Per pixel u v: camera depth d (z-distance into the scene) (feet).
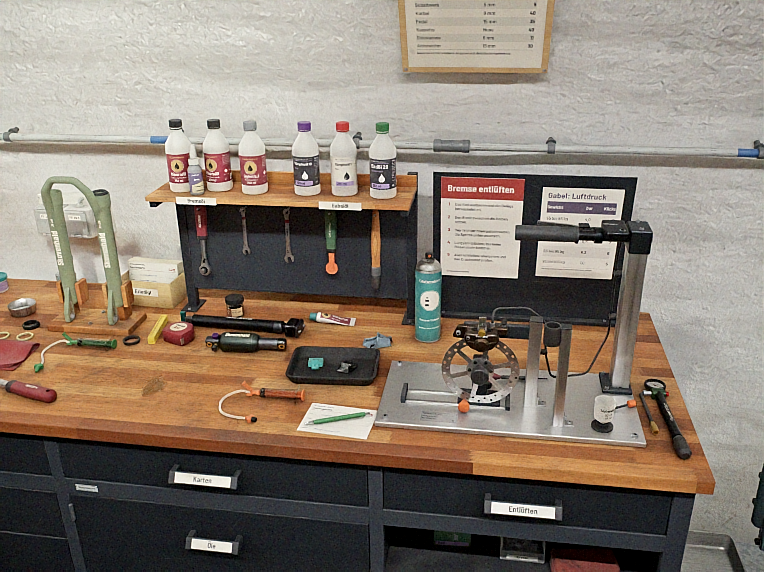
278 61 5.898
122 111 6.407
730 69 5.373
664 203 6.215
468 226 6.132
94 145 6.698
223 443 4.928
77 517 5.573
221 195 5.854
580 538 4.903
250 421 5.089
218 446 4.945
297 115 6.198
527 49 5.376
